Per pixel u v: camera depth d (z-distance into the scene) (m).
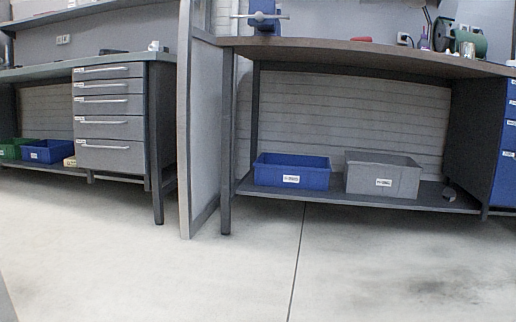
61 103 2.239
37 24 1.980
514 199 1.132
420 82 1.696
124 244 1.296
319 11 1.721
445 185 1.753
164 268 1.148
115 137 1.393
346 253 1.328
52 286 0.922
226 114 1.314
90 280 1.003
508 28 1.497
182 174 1.311
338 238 1.471
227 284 1.081
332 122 1.925
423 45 1.399
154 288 1.016
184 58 1.181
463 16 1.547
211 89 1.542
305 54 1.395
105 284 0.996
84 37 2.013
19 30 2.081
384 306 0.960
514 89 1.019
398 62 1.304
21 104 2.330
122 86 1.321
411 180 1.463
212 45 1.477
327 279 1.132
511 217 1.707
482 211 1.245
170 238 1.393
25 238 1.211
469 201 1.465
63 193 1.842
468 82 1.407
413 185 1.467
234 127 2.012
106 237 1.339
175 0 1.824
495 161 1.132
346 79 1.842
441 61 1.063
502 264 1.152
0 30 1.960
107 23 1.956
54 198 1.741
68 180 2.116
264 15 1.041
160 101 1.483
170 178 1.675
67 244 1.226
